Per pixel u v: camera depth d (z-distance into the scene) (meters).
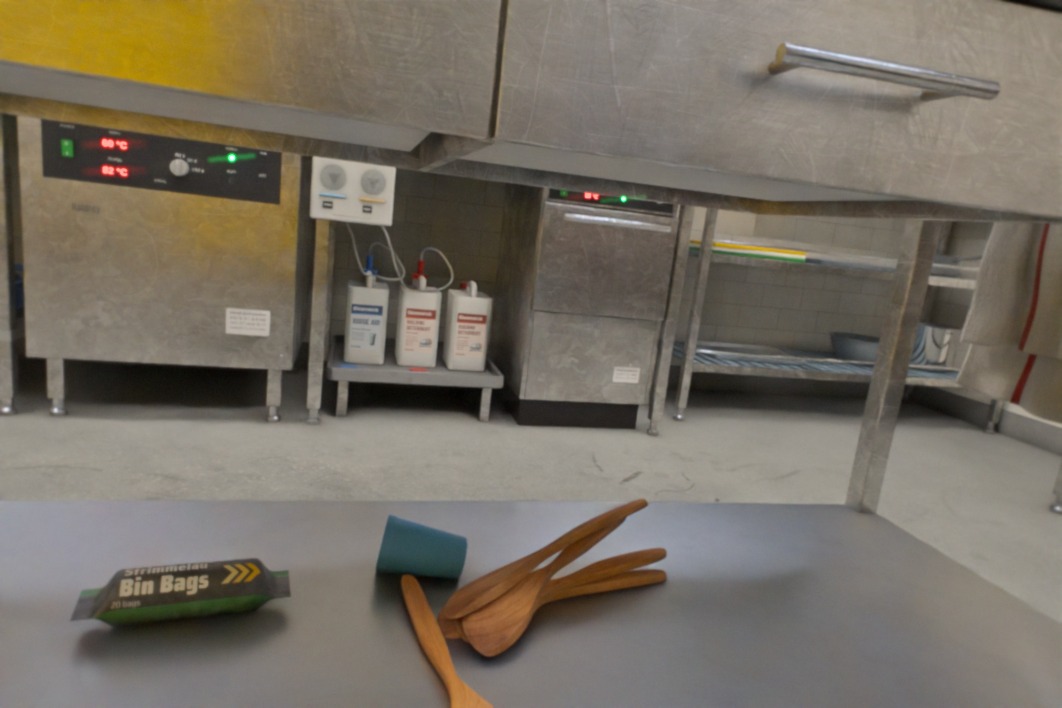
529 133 0.452
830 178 0.512
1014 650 0.824
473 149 0.523
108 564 0.780
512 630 0.702
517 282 2.314
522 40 0.438
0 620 0.669
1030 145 0.547
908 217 0.764
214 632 0.682
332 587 0.781
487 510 1.029
